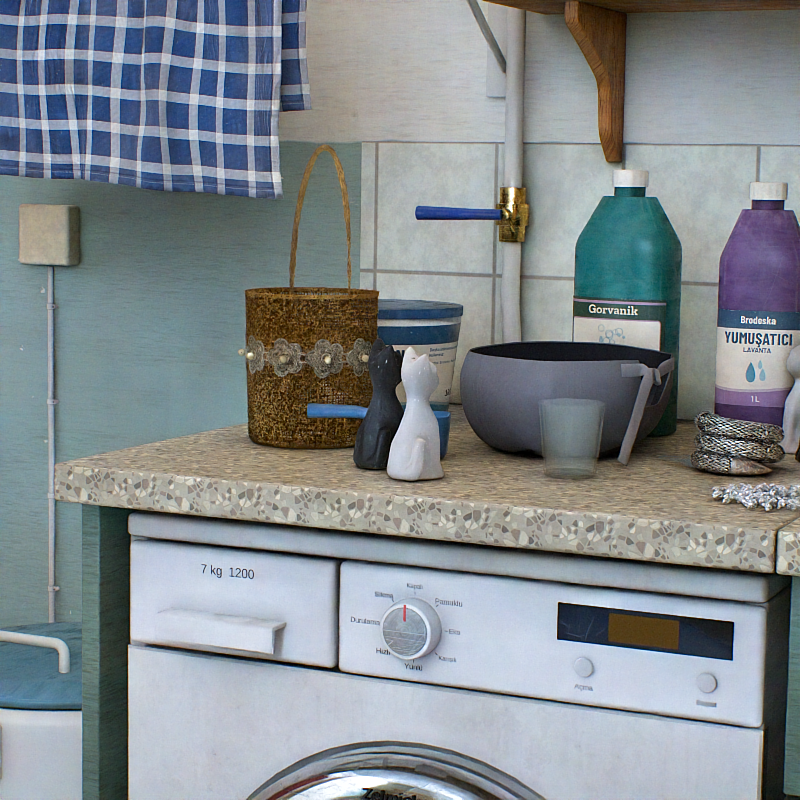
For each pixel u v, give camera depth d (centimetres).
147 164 199.6
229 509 170.7
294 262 198.6
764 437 176.7
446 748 170.7
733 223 212.3
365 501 165.0
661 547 154.3
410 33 227.0
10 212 253.0
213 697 180.3
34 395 254.1
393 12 227.6
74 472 177.2
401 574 170.5
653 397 190.0
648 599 161.2
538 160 221.0
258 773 179.1
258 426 191.2
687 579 159.8
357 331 189.4
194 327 243.0
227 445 191.4
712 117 213.2
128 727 184.7
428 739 171.4
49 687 210.6
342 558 191.2
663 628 160.7
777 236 193.6
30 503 256.0
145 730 183.8
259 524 177.1
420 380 169.9
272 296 188.0
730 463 176.2
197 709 181.2
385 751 172.3
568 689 164.9
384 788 168.5
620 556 155.9
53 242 246.8
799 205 209.1
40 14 205.7
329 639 174.2
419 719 171.6
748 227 194.7
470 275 225.9
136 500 174.6
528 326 223.5
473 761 170.5
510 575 166.6
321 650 174.6
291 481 169.7
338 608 174.5
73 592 254.5
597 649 163.5
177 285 243.5
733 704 158.9
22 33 207.5
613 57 212.3
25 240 248.6
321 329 200.2
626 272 201.3
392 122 229.0
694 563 153.4
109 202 246.5
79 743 208.4
